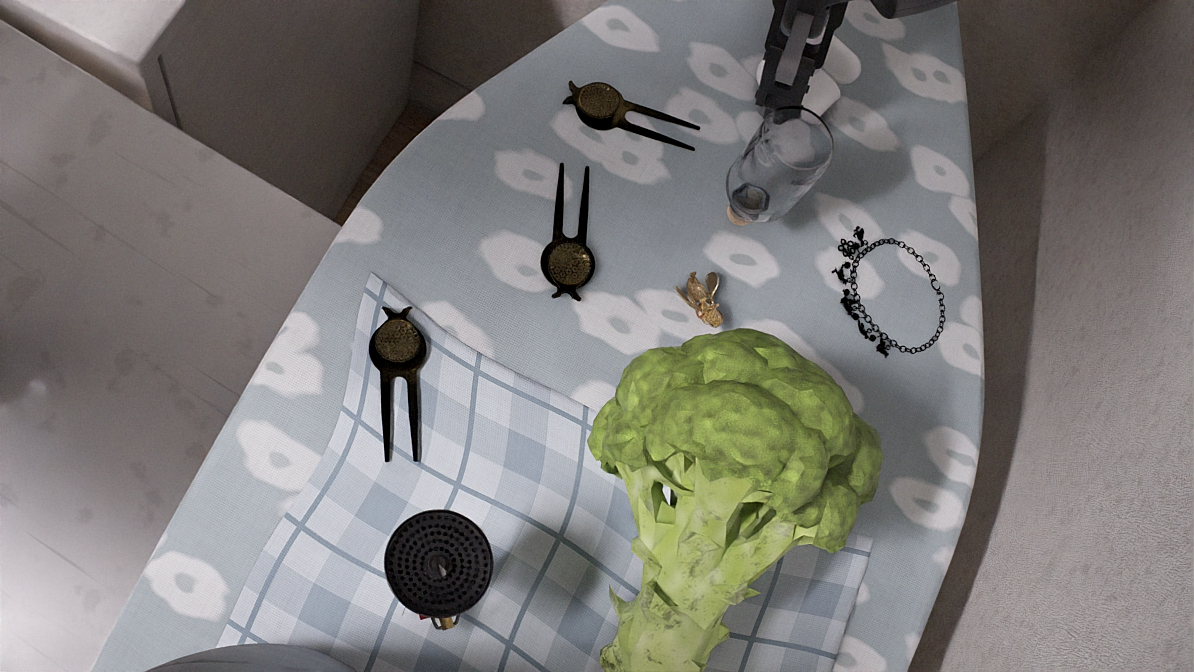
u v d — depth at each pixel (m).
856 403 0.634
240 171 0.669
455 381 0.595
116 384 0.619
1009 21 0.951
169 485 0.609
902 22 0.720
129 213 0.649
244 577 0.546
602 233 0.635
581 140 0.649
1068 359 0.718
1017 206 0.961
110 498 0.600
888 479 0.625
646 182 0.649
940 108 0.705
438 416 0.588
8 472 0.592
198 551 0.545
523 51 1.379
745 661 0.578
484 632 0.559
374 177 1.557
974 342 0.660
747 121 0.674
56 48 0.753
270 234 0.662
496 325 0.608
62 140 0.653
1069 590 0.571
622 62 0.670
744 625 0.585
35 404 0.606
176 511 0.555
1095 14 0.888
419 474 0.577
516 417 0.595
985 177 1.092
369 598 0.554
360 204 0.616
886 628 0.599
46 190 0.643
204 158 0.667
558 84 0.657
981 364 0.659
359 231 0.609
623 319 0.623
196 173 0.664
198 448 0.618
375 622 0.551
